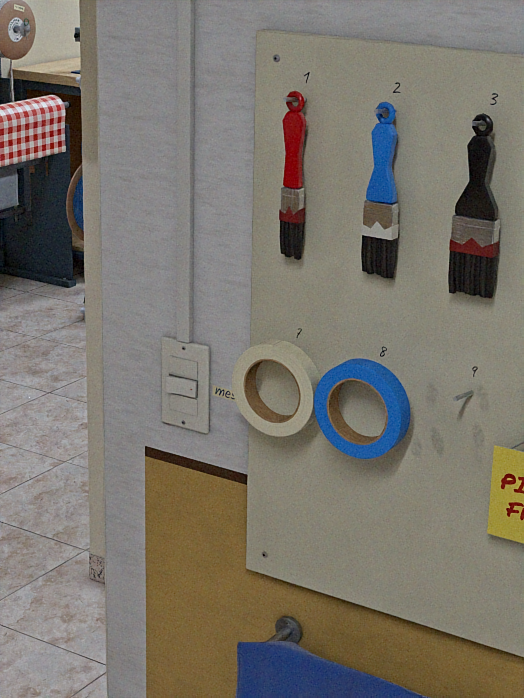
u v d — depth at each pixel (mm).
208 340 1902
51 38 6539
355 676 1816
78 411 4963
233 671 2033
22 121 5856
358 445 1724
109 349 1999
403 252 1688
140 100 1859
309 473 1845
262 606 1973
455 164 1623
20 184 6494
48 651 3498
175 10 1794
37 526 4130
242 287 1851
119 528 2079
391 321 1721
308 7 1694
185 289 1887
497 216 1590
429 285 1681
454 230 1611
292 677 1860
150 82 1843
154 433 1996
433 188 1645
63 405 5013
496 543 1724
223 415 1922
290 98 1673
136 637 2118
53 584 3811
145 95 1853
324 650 1935
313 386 1740
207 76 1794
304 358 1748
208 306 1888
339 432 1733
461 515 1740
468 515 1735
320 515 1853
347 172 1700
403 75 1628
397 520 1792
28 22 5871
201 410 1930
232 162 1808
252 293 1819
